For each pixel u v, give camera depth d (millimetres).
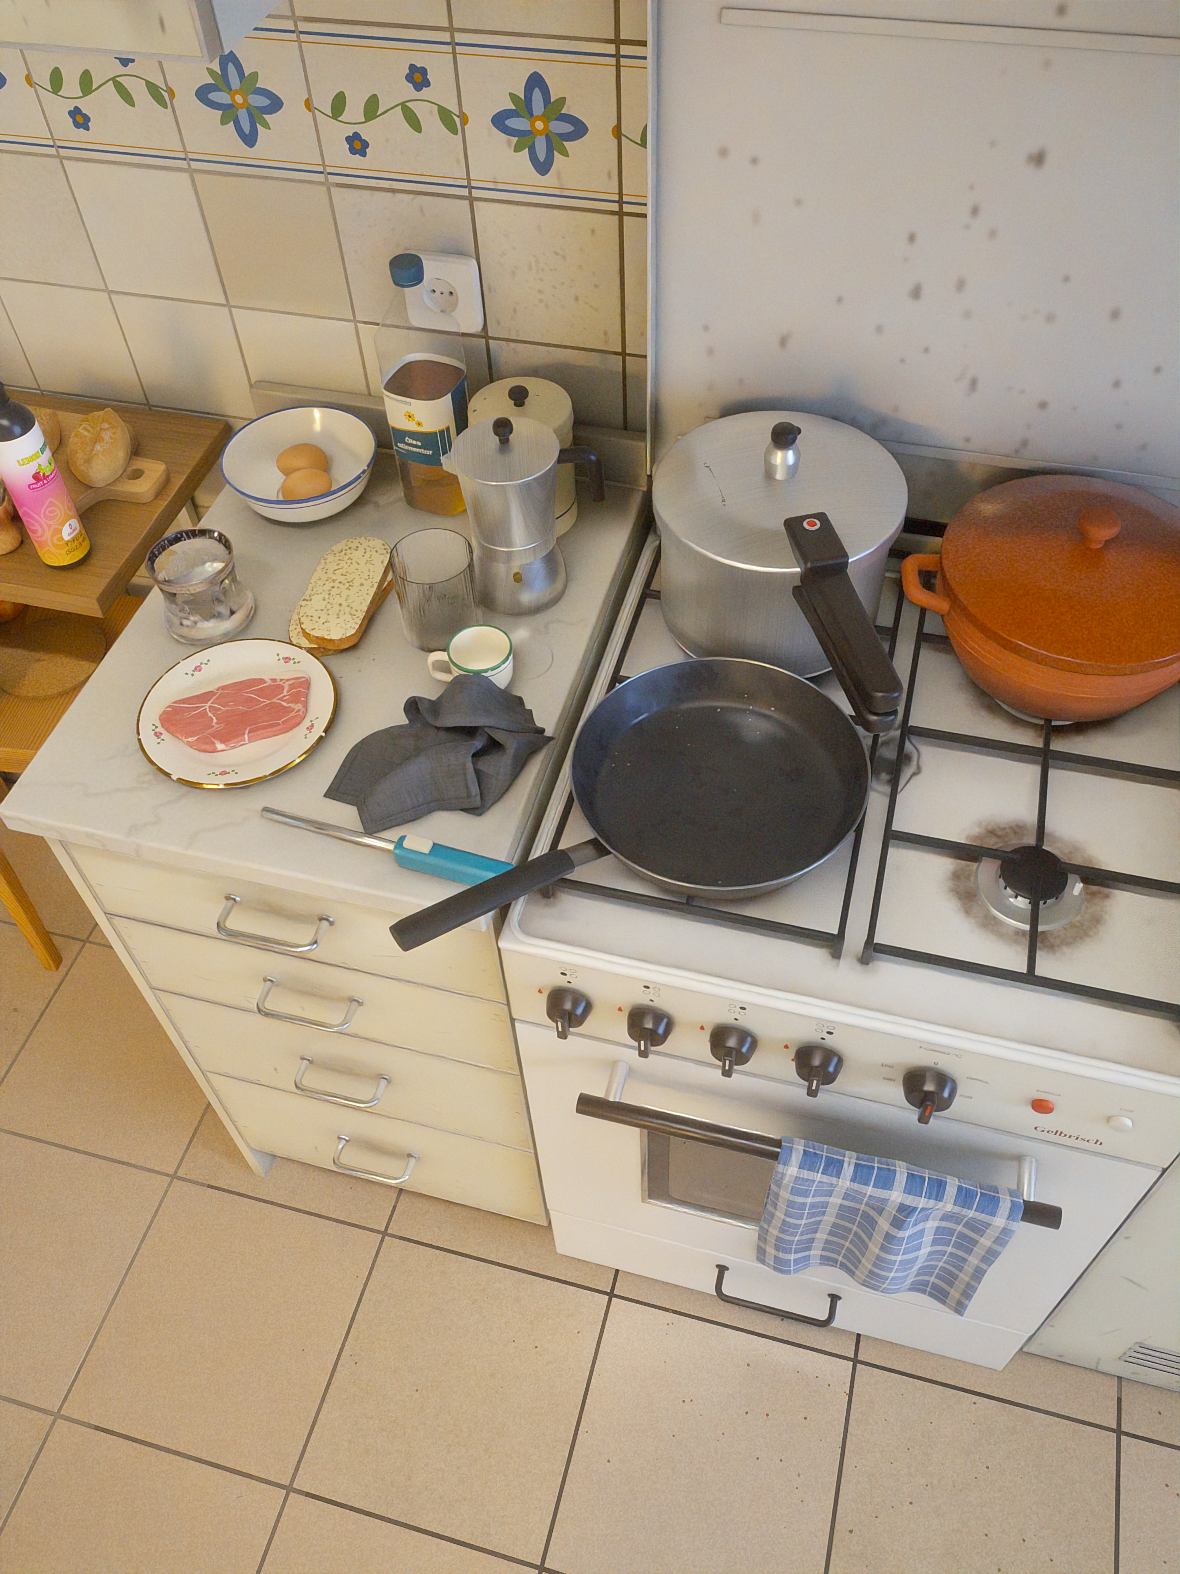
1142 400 1170
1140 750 1210
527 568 1258
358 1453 1634
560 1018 1119
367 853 1116
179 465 1475
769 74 1045
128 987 2080
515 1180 1596
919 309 1162
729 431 1203
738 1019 1100
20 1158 1902
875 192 1094
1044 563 1115
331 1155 1712
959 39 987
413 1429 1650
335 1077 1493
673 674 1188
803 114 1062
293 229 1310
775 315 1204
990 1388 1654
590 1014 1167
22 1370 1713
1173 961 1067
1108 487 1194
